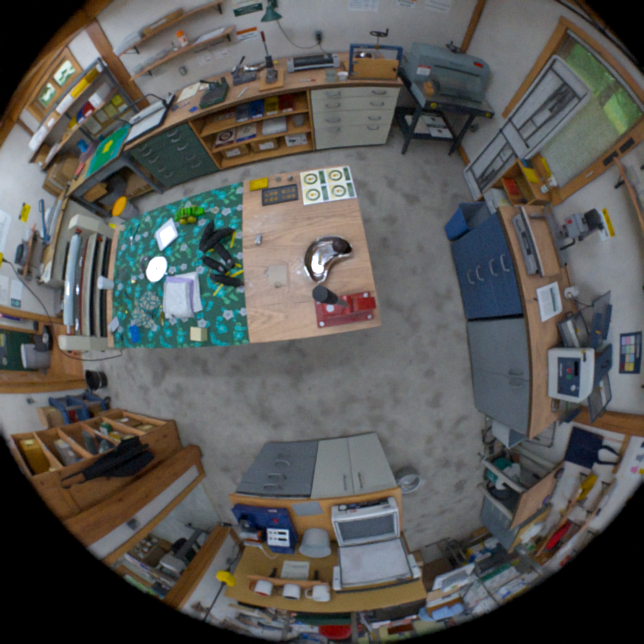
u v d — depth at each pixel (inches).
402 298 75.72
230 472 60.21
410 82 60.89
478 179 78.20
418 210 83.02
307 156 88.50
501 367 51.13
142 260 41.65
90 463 17.58
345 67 55.21
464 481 58.20
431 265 78.27
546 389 36.32
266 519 27.41
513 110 46.91
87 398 55.73
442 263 78.45
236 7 31.96
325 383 69.61
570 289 39.49
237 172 87.17
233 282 39.84
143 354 69.81
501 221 46.93
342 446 56.94
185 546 29.75
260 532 25.59
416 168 87.59
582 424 28.09
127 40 19.61
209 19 32.90
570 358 29.99
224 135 75.55
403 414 66.91
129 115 53.81
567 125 30.44
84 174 51.15
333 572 17.04
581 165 31.23
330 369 70.66
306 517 30.16
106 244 45.54
